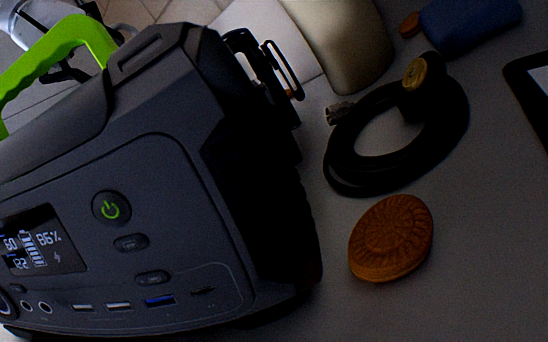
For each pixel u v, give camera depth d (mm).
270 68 214
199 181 60
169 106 66
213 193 58
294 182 51
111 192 74
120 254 72
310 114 193
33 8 376
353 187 62
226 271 52
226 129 57
